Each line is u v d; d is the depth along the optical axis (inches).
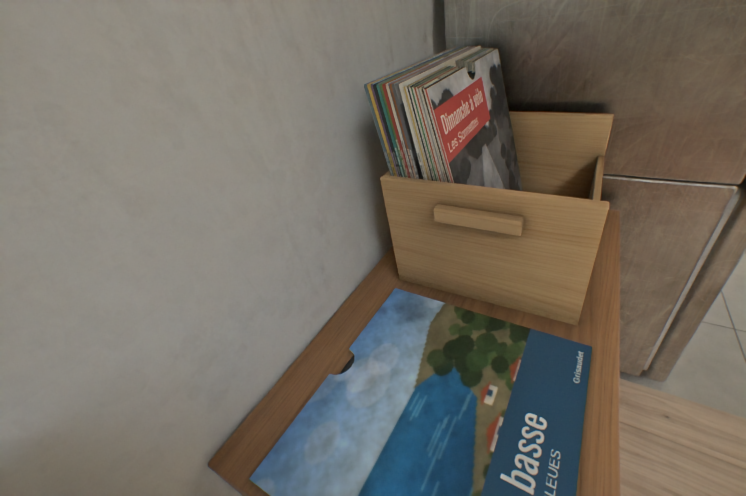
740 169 23.83
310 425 15.50
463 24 26.08
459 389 16.22
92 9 9.66
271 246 16.66
